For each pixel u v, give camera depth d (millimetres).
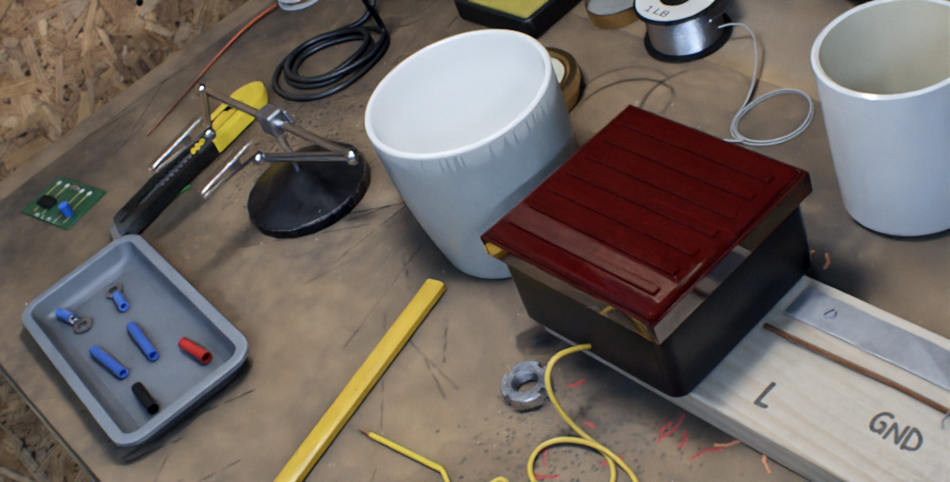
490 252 721
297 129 800
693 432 624
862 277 659
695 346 602
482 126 775
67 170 983
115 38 1061
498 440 659
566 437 641
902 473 548
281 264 817
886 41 673
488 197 689
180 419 738
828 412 583
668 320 582
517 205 698
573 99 835
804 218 702
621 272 680
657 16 824
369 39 963
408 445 675
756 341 626
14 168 1046
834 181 715
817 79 637
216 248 851
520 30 905
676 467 612
